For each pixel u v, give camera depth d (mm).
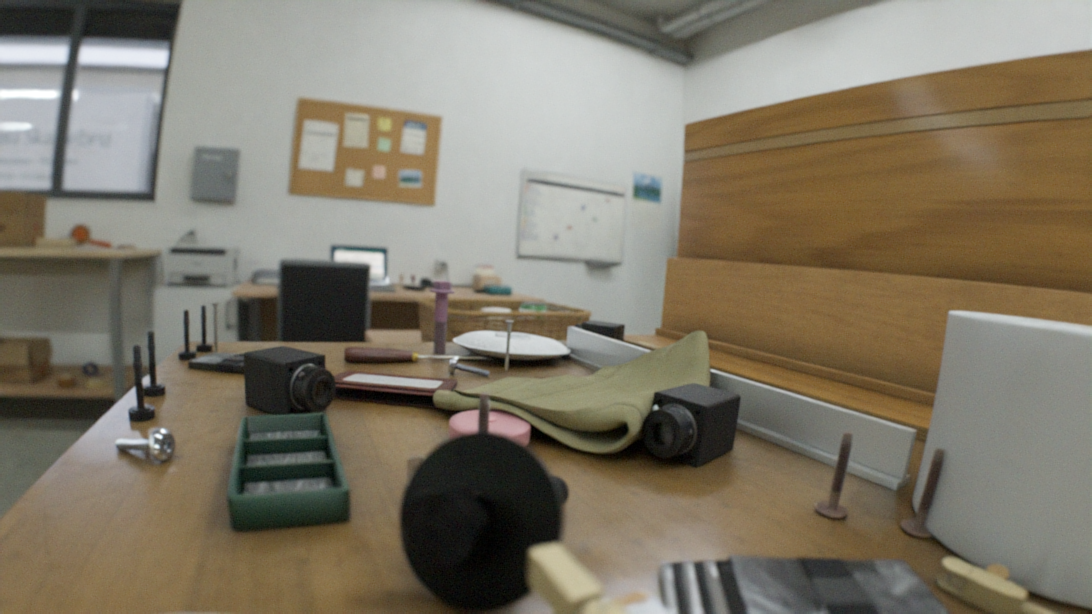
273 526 170
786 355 569
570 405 357
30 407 1933
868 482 248
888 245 486
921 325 418
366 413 324
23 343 1851
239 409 297
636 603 127
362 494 212
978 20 1875
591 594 108
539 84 3400
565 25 3433
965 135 398
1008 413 151
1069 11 1455
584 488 241
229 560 146
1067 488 124
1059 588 120
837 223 545
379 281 2657
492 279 3052
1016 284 359
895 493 232
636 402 287
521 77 3329
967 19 1928
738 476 261
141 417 246
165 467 200
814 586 145
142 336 2395
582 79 3557
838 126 537
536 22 3323
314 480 205
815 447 295
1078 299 285
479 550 133
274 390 292
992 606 124
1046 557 126
